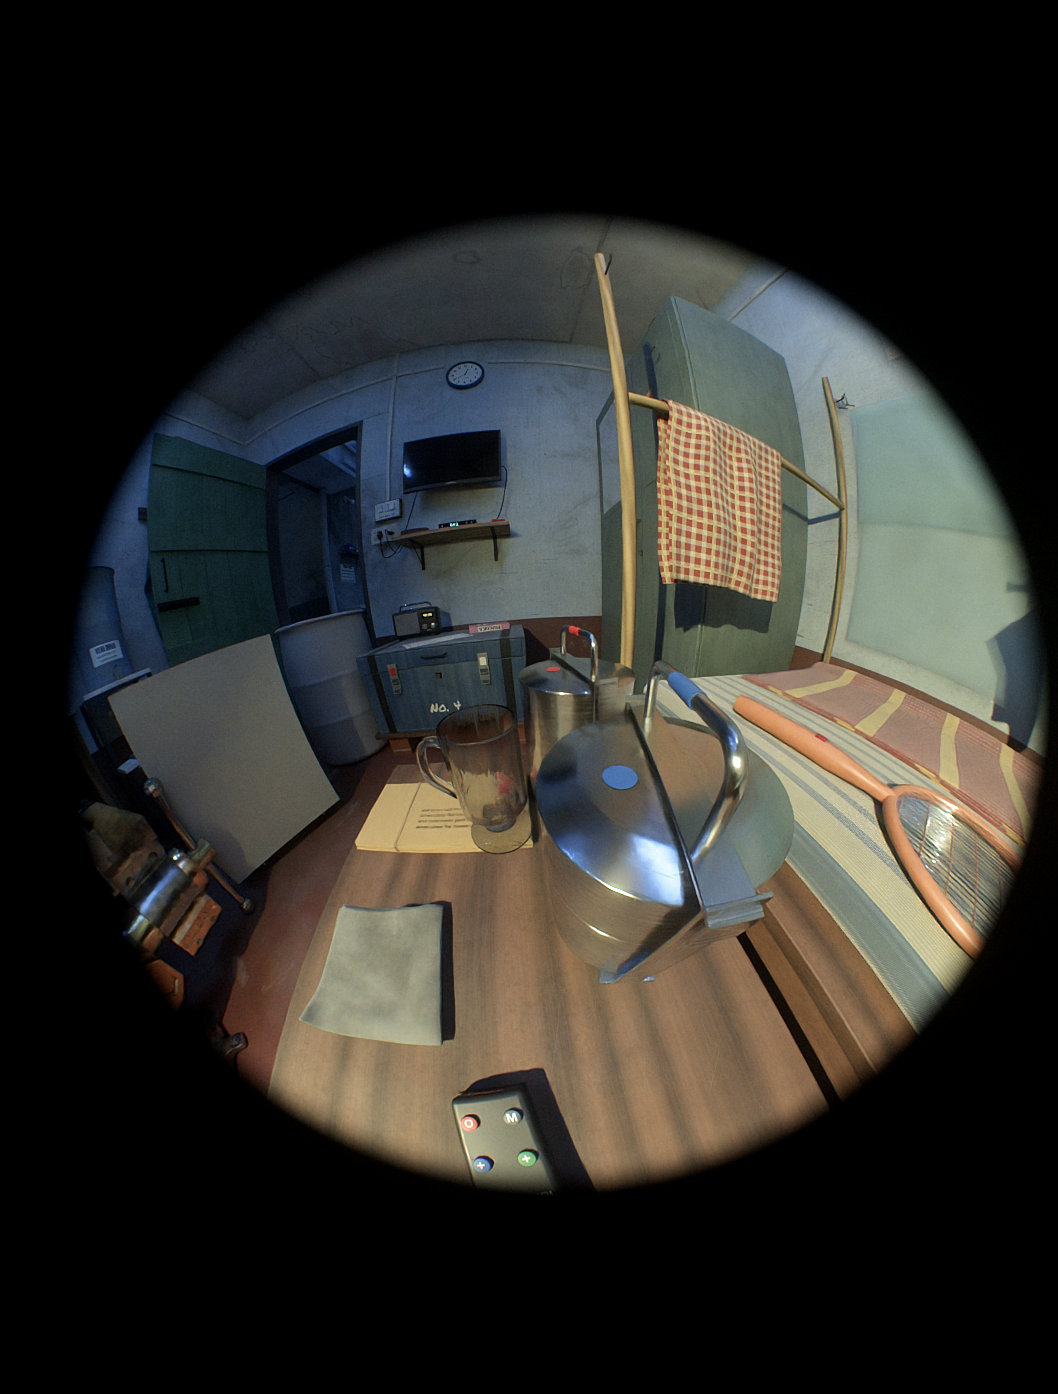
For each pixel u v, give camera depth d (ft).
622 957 0.306
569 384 2.678
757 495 1.093
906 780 0.390
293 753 1.768
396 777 1.132
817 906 0.361
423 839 0.760
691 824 0.236
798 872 0.446
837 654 1.825
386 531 3.361
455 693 3.256
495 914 0.567
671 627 2.522
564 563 4.379
